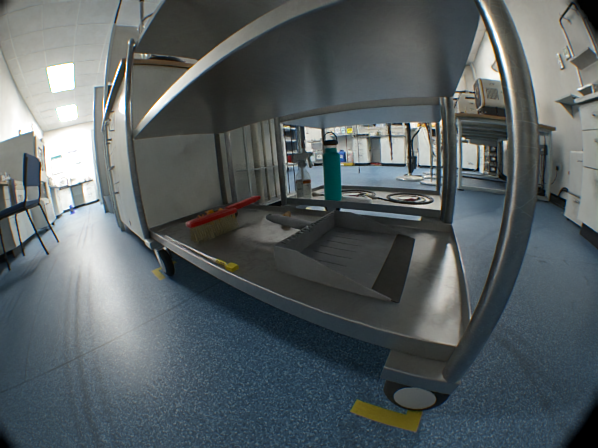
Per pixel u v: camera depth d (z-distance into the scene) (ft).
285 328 1.346
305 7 0.420
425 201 2.407
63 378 0.551
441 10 0.281
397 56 0.671
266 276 1.143
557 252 1.138
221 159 3.199
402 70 0.818
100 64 7.176
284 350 1.153
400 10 0.349
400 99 1.683
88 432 0.311
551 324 0.516
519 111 0.183
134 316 1.407
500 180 7.586
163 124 1.528
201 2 1.046
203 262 1.241
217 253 1.489
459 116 4.640
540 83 2.364
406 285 0.897
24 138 3.723
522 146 0.200
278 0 1.208
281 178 2.811
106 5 3.100
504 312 0.916
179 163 2.553
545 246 1.383
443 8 0.268
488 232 2.248
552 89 1.791
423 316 0.676
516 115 0.192
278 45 0.632
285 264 1.143
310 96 1.405
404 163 15.940
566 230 1.433
